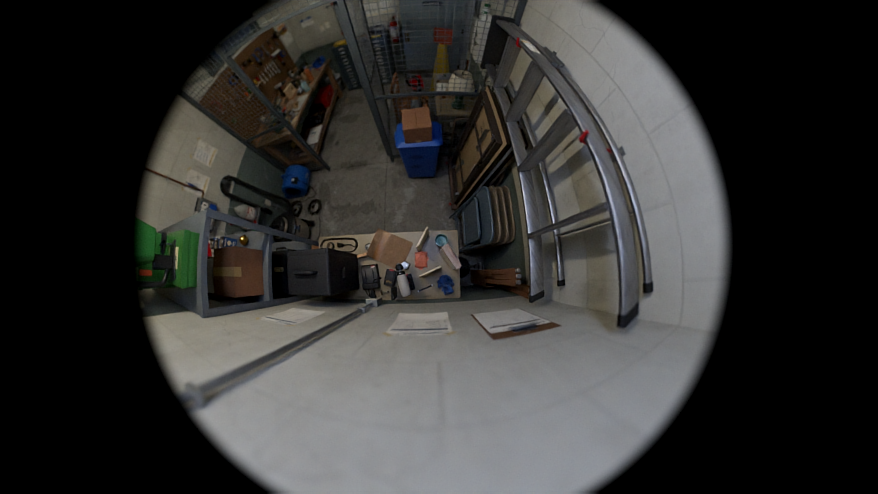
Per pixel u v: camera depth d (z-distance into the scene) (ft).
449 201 7.564
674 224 0.690
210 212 1.334
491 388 0.795
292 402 0.541
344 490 0.182
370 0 3.262
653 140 0.719
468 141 5.257
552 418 0.452
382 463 0.323
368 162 7.789
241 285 2.007
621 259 0.937
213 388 0.319
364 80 3.397
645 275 0.955
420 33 5.360
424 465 0.327
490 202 4.341
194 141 1.988
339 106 8.337
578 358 0.859
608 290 1.533
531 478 0.208
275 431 0.321
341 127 8.097
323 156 7.864
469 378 0.933
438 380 0.937
